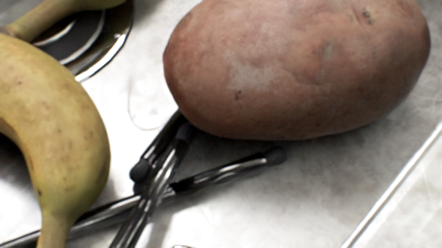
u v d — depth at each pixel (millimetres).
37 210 457
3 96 441
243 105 436
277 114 438
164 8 513
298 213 454
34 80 441
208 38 437
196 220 454
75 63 496
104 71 495
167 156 454
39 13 495
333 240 447
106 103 485
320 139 473
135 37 504
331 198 458
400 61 441
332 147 471
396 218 258
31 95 438
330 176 463
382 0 440
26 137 437
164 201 451
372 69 436
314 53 431
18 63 445
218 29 437
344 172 464
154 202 440
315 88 434
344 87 436
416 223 257
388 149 470
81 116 439
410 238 255
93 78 493
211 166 467
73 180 432
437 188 262
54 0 497
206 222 453
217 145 473
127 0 514
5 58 446
